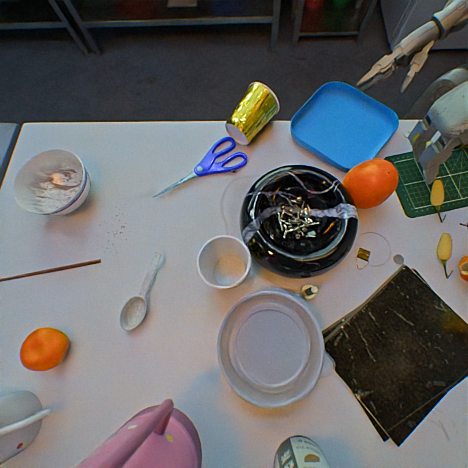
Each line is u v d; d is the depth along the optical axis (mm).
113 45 1682
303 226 432
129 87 1564
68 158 485
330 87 546
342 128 525
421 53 566
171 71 1588
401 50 563
